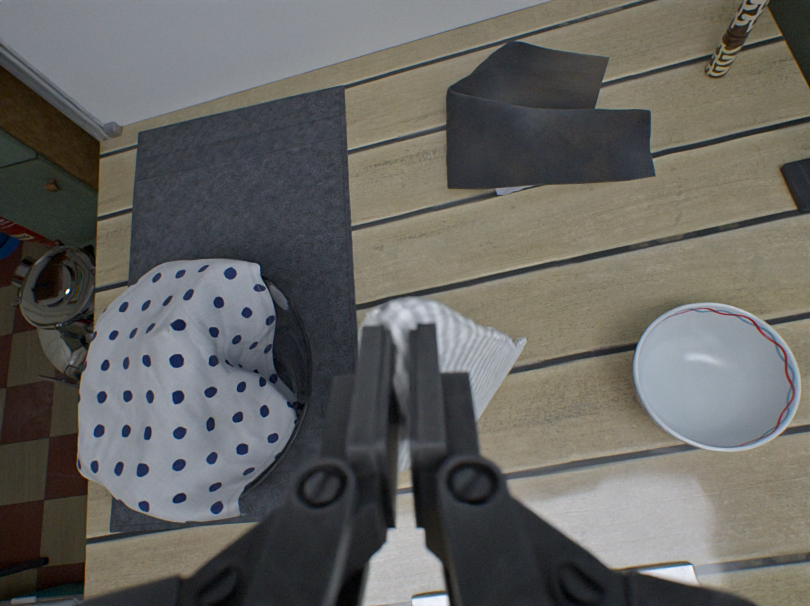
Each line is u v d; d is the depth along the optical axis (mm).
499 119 648
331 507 83
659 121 635
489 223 644
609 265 597
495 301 614
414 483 98
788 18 871
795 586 476
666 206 603
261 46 718
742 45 586
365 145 716
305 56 746
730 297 560
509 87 690
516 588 70
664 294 575
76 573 1541
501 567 73
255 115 767
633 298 581
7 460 1703
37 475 1663
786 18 875
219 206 733
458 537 77
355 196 696
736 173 597
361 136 722
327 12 682
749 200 585
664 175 614
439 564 545
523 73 693
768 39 636
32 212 1503
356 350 628
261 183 730
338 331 640
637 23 681
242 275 521
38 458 1681
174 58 714
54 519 1606
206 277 507
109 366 516
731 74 633
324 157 720
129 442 492
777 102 611
